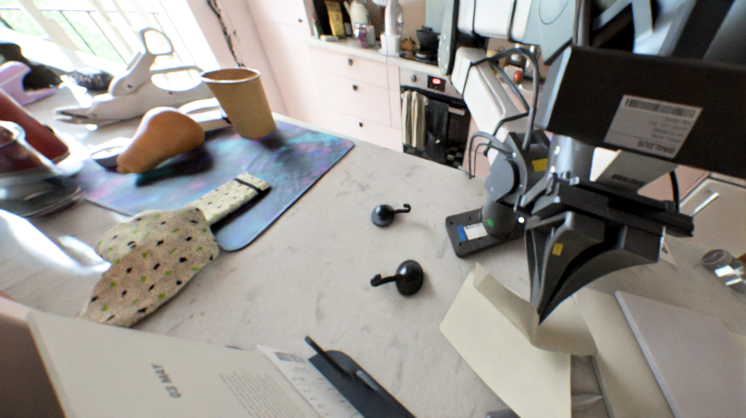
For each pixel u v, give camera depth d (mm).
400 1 1569
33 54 576
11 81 391
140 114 424
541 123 80
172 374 72
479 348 209
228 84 356
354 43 1424
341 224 299
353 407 161
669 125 63
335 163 401
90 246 230
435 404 176
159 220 232
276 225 283
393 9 1186
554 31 154
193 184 311
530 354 211
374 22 1706
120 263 194
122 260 195
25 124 258
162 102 448
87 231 242
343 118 1626
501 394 181
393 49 1263
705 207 1175
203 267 221
